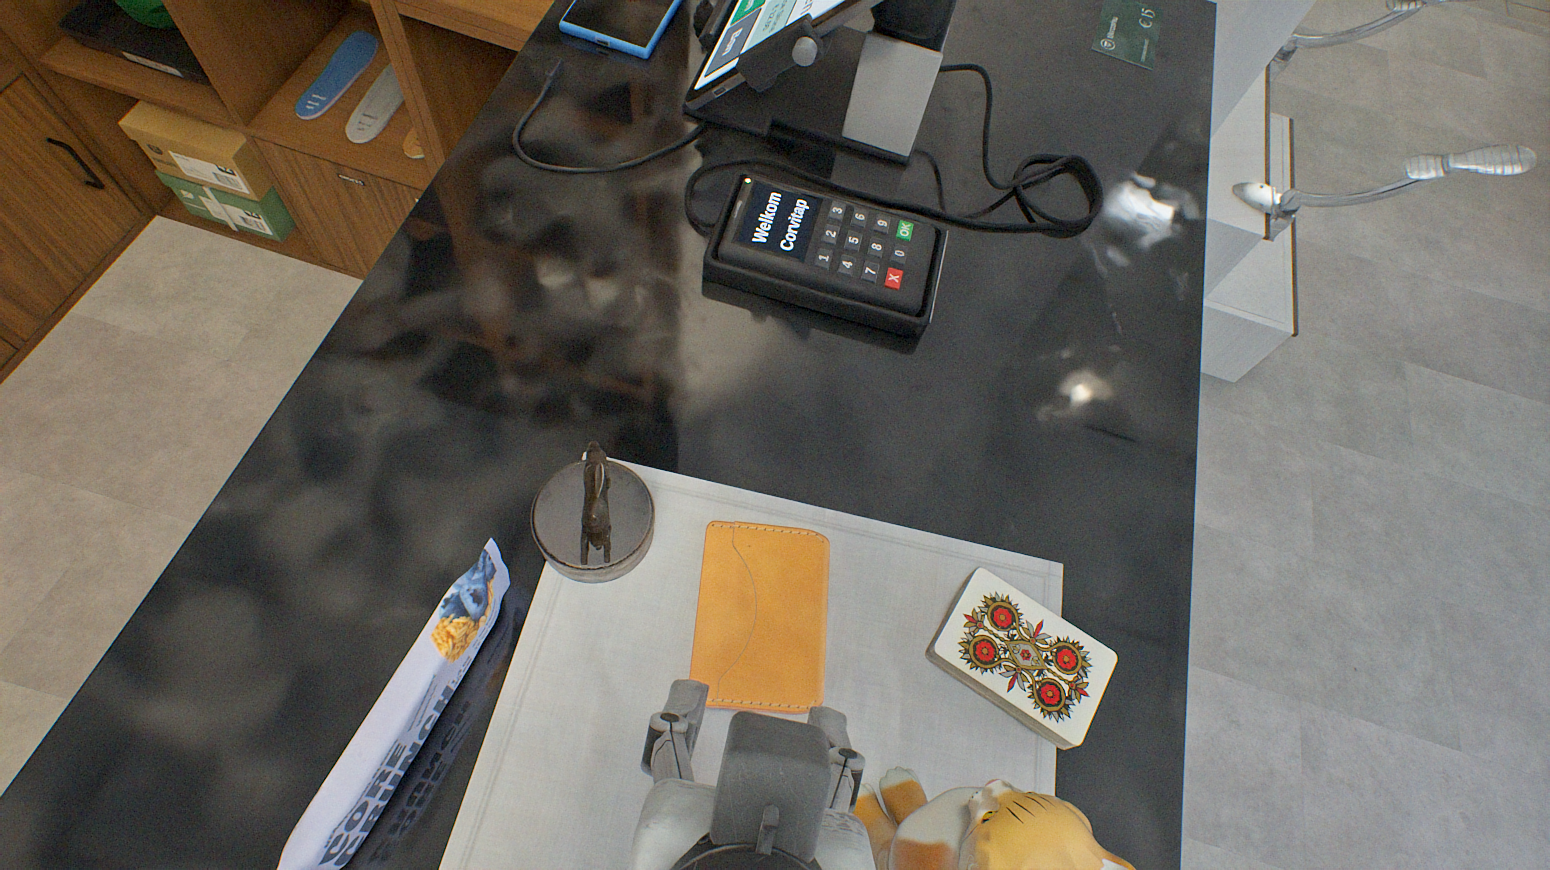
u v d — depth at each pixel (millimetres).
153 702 381
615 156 569
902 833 296
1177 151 654
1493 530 1763
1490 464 1843
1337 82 2404
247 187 1509
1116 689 448
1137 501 503
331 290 1630
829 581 452
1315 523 1708
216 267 1617
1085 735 434
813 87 618
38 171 1405
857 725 419
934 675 436
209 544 415
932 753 418
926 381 521
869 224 539
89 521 1371
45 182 1421
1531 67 2562
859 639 439
